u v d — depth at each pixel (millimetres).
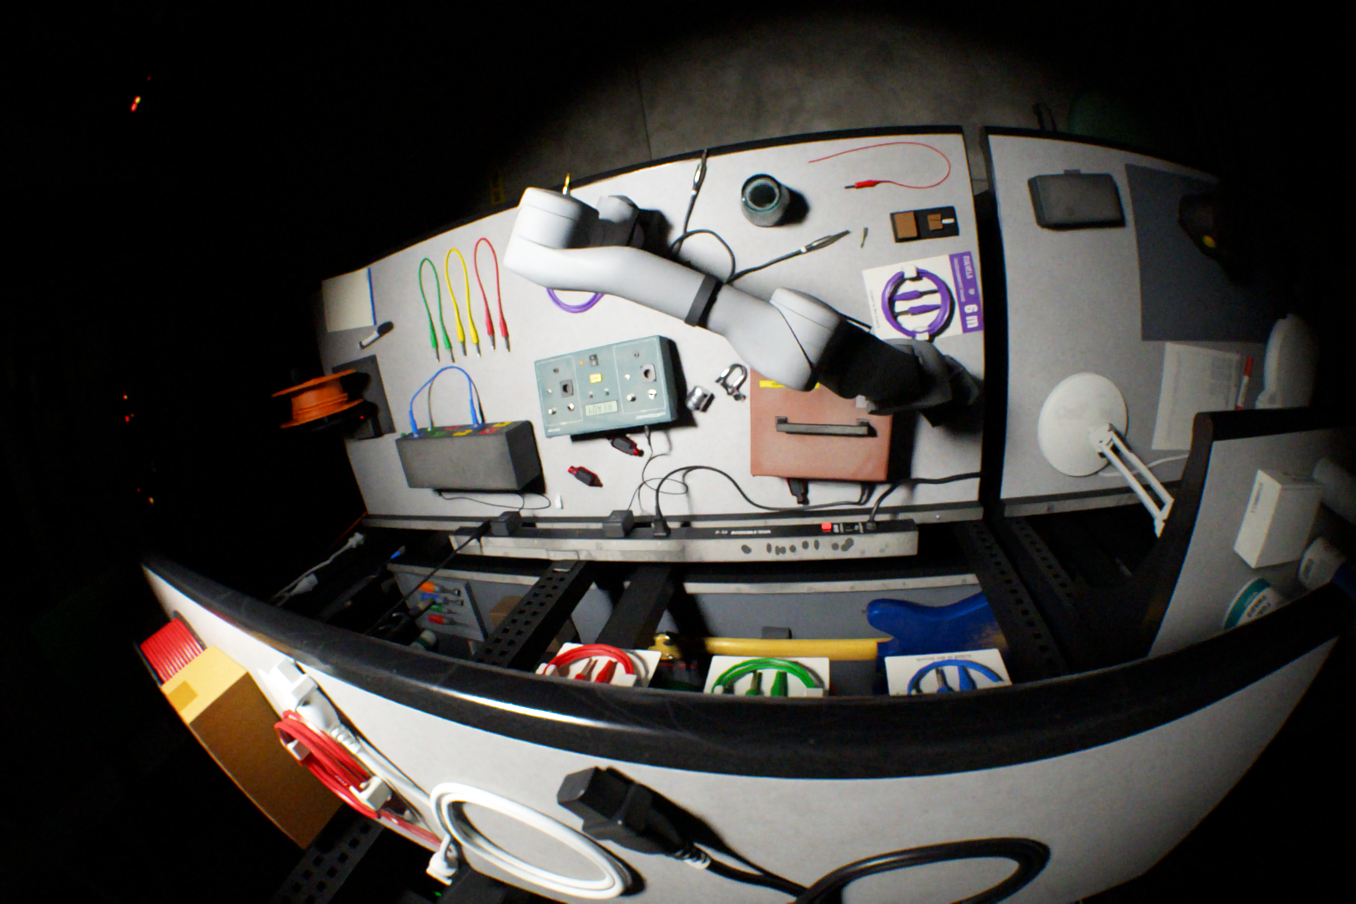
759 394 714
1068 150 533
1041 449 715
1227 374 540
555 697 170
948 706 134
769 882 168
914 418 771
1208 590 261
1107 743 106
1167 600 281
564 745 163
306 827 280
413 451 943
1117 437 571
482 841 239
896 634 840
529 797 192
